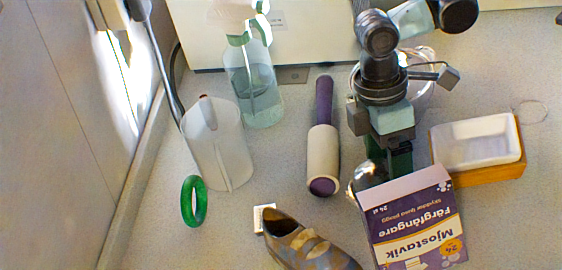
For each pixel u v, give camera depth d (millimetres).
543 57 2070
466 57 2108
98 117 1942
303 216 1944
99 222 1930
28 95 1740
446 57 2118
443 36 2155
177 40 2229
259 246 1921
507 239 1831
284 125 2088
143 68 2109
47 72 1794
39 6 1780
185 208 1925
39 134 1764
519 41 2107
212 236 1955
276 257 1877
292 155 2037
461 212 1883
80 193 1874
